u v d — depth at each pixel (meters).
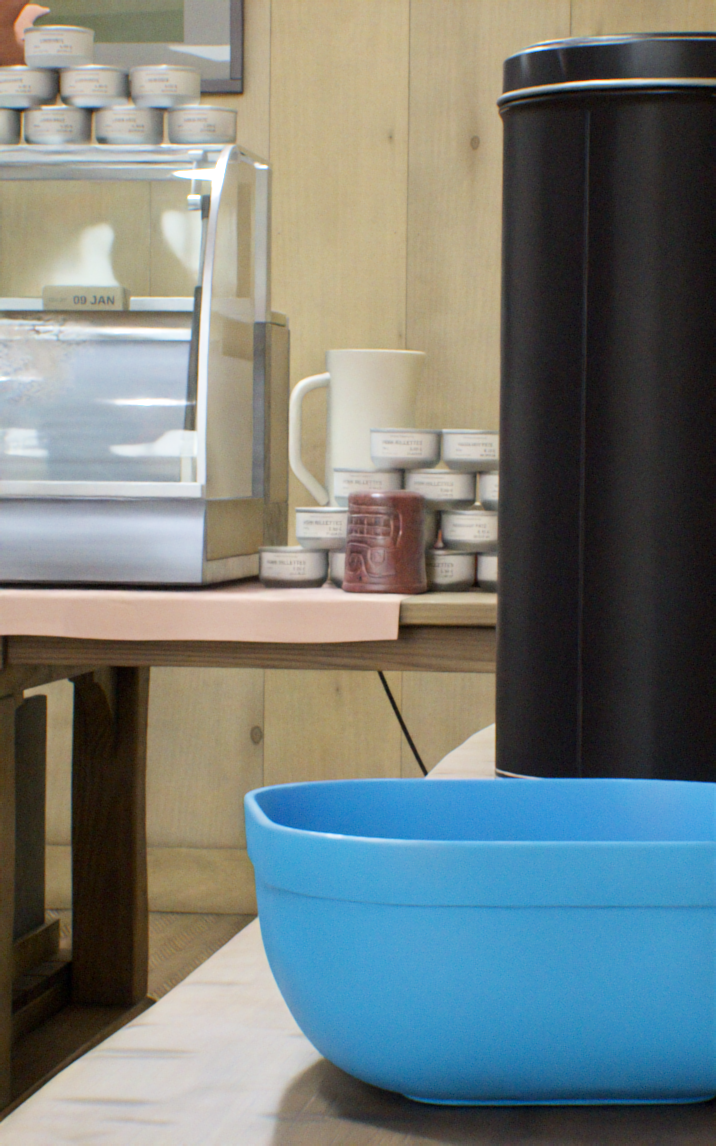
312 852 0.499
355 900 0.494
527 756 0.772
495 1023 0.495
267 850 0.511
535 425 0.769
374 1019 0.498
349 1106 0.515
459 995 0.493
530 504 0.770
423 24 6.063
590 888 0.491
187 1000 0.621
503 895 0.490
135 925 4.532
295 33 6.097
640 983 0.495
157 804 6.179
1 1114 3.783
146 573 3.727
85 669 4.171
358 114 6.085
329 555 4.043
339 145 6.092
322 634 3.582
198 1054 0.558
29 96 3.967
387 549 3.734
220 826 6.163
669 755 0.753
